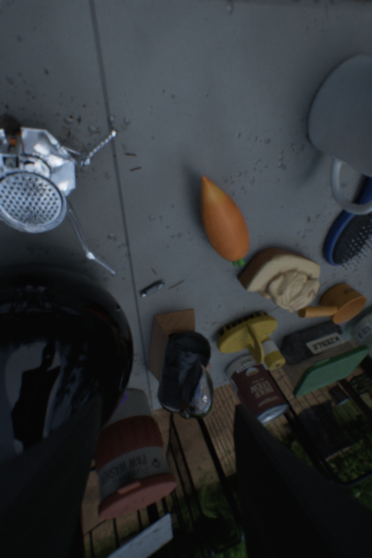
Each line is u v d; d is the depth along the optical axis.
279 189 0.303
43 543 0.057
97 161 0.219
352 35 0.224
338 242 0.378
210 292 0.379
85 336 0.188
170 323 0.367
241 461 0.085
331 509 0.052
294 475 0.060
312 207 0.340
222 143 0.245
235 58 0.205
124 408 0.445
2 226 0.226
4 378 0.158
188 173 0.253
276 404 0.478
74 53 0.173
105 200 0.242
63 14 0.160
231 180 0.274
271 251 0.349
